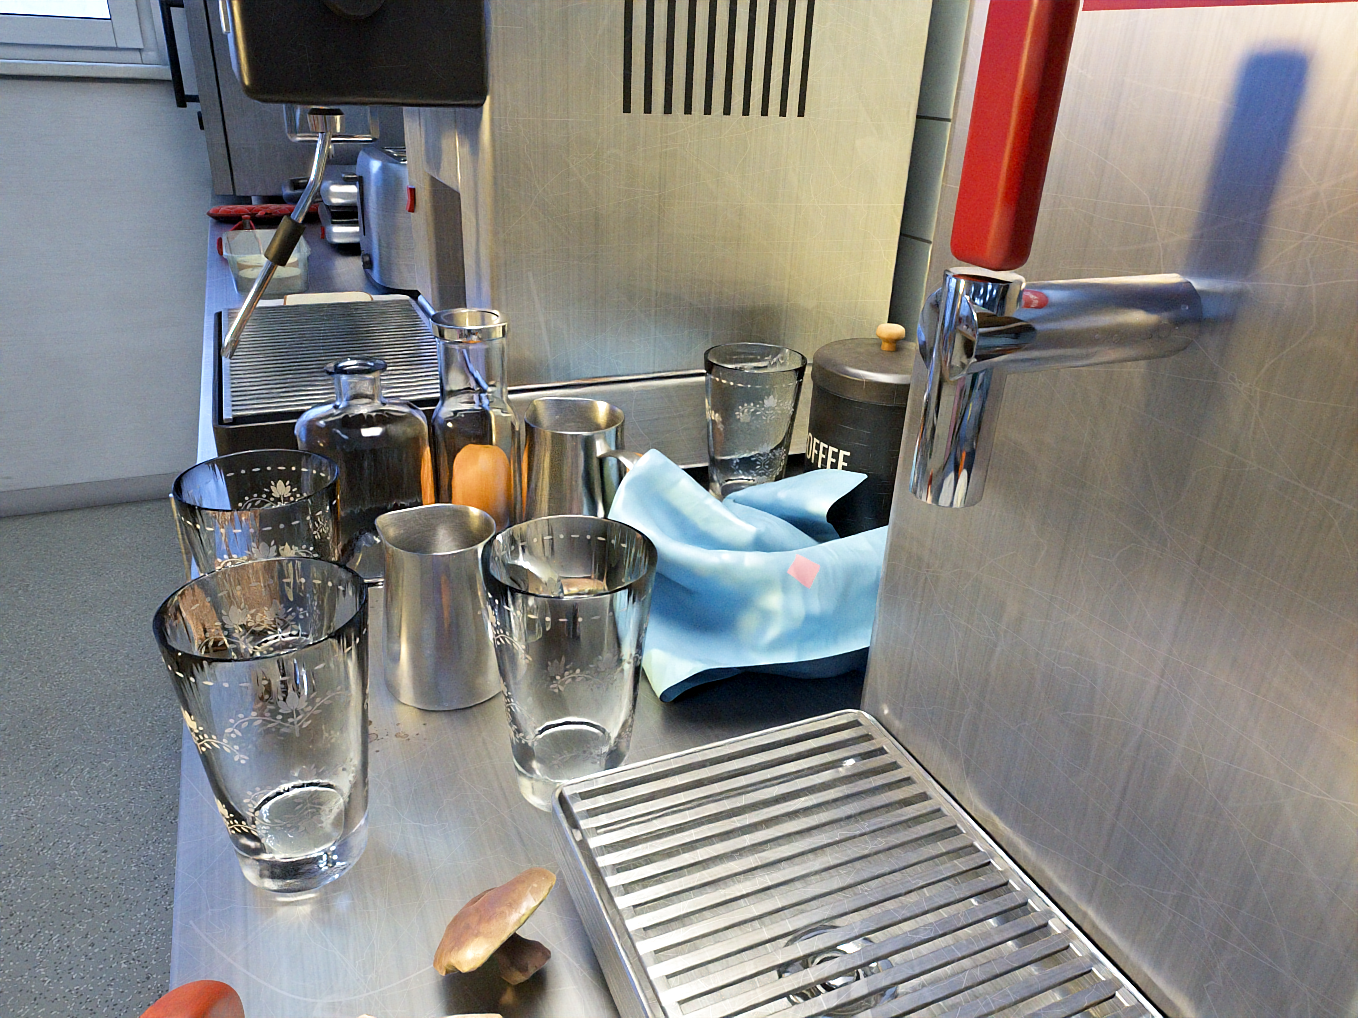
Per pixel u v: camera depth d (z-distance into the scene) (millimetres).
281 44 574
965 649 403
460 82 622
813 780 428
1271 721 278
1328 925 271
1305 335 254
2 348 2501
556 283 704
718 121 703
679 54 671
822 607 578
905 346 712
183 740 497
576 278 709
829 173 757
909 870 421
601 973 381
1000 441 366
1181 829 313
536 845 441
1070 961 346
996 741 393
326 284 1459
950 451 268
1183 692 305
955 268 262
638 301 737
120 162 2436
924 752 442
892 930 391
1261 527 273
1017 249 244
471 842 441
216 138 1922
